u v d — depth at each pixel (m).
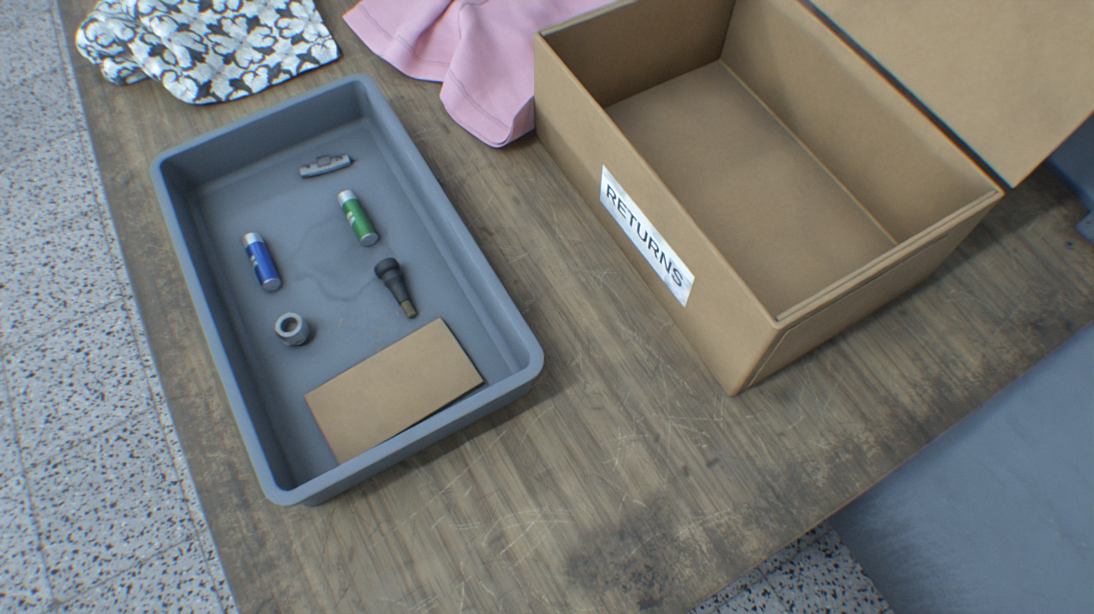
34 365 1.425
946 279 0.526
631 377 0.484
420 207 0.544
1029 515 0.803
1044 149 0.407
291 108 0.541
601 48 0.535
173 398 0.472
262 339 0.489
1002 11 0.407
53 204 1.632
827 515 0.440
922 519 1.012
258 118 0.532
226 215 0.541
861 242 0.536
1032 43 0.398
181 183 0.536
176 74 0.594
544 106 0.537
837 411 0.474
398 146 0.533
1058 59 0.389
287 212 0.543
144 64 0.588
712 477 0.451
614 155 0.465
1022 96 0.410
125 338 1.459
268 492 0.393
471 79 0.599
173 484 1.310
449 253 0.522
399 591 0.415
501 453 0.458
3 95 1.816
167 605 1.203
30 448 1.336
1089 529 0.724
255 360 0.481
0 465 1.317
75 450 1.337
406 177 0.554
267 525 0.432
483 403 0.422
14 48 1.909
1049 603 0.831
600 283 0.520
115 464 1.326
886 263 0.402
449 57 0.626
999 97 0.421
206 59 0.591
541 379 0.483
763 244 0.534
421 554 0.426
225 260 0.521
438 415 0.417
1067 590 0.792
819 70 0.525
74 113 1.778
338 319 0.498
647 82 0.602
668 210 0.431
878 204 0.535
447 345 0.482
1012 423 0.768
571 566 0.424
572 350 0.494
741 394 0.479
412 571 0.421
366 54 0.636
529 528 0.434
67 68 1.863
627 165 0.454
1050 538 0.785
